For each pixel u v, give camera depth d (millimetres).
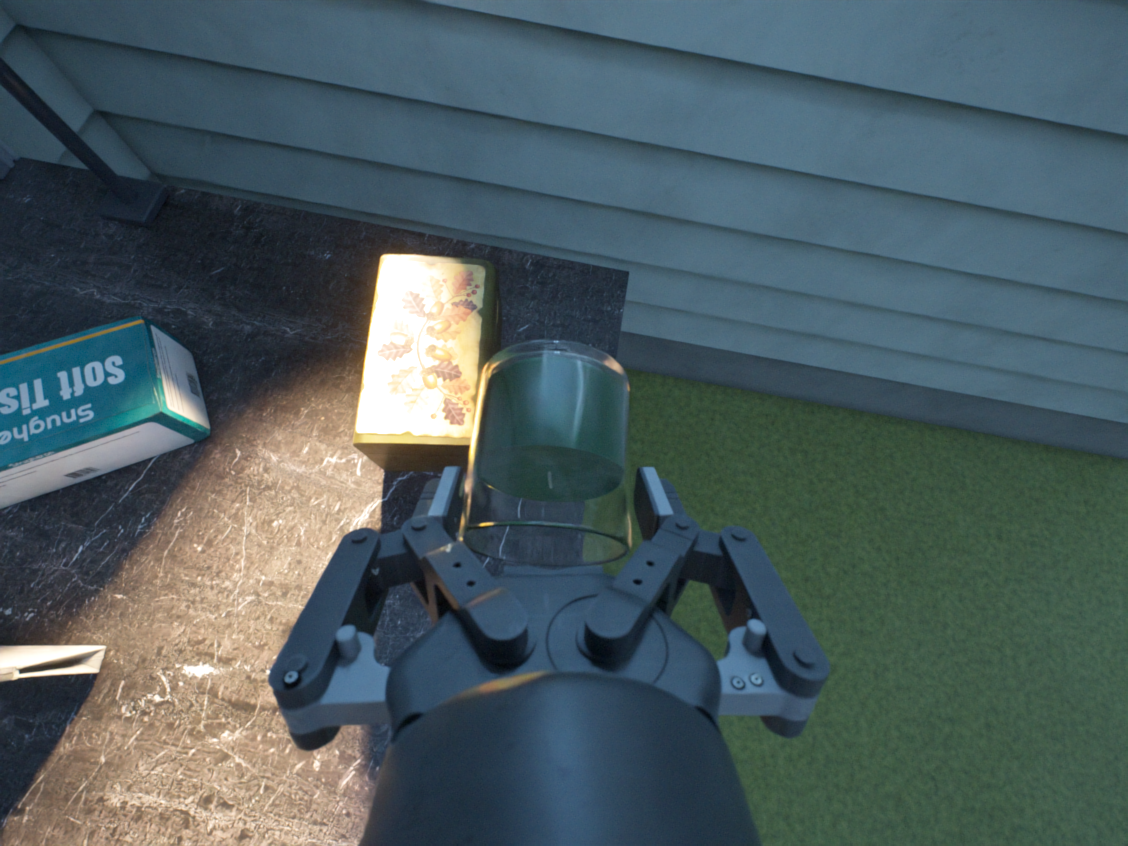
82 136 796
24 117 709
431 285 462
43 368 444
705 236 847
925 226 750
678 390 1343
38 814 398
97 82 750
